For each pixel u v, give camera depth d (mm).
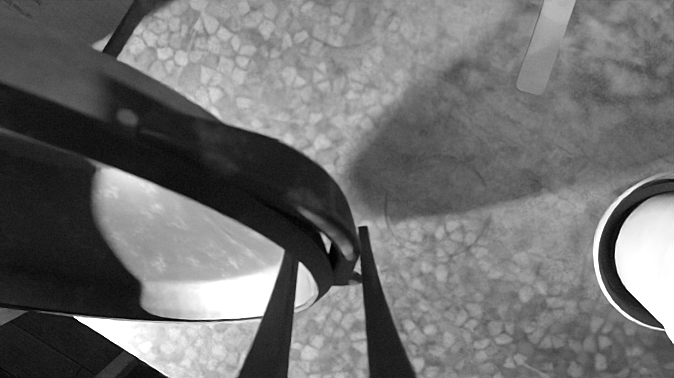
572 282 293
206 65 293
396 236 298
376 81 287
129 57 296
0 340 1314
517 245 293
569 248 291
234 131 100
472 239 295
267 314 133
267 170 102
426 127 288
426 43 282
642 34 272
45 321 1295
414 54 283
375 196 296
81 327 1289
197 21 290
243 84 293
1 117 74
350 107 290
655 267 226
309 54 288
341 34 285
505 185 289
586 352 298
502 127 285
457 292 300
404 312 304
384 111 289
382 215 297
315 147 295
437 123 287
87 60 89
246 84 293
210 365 319
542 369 302
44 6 292
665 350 294
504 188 289
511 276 296
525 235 292
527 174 287
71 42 91
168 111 94
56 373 1313
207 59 293
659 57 273
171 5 290
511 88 281
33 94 75
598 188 285
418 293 302
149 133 84
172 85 297
